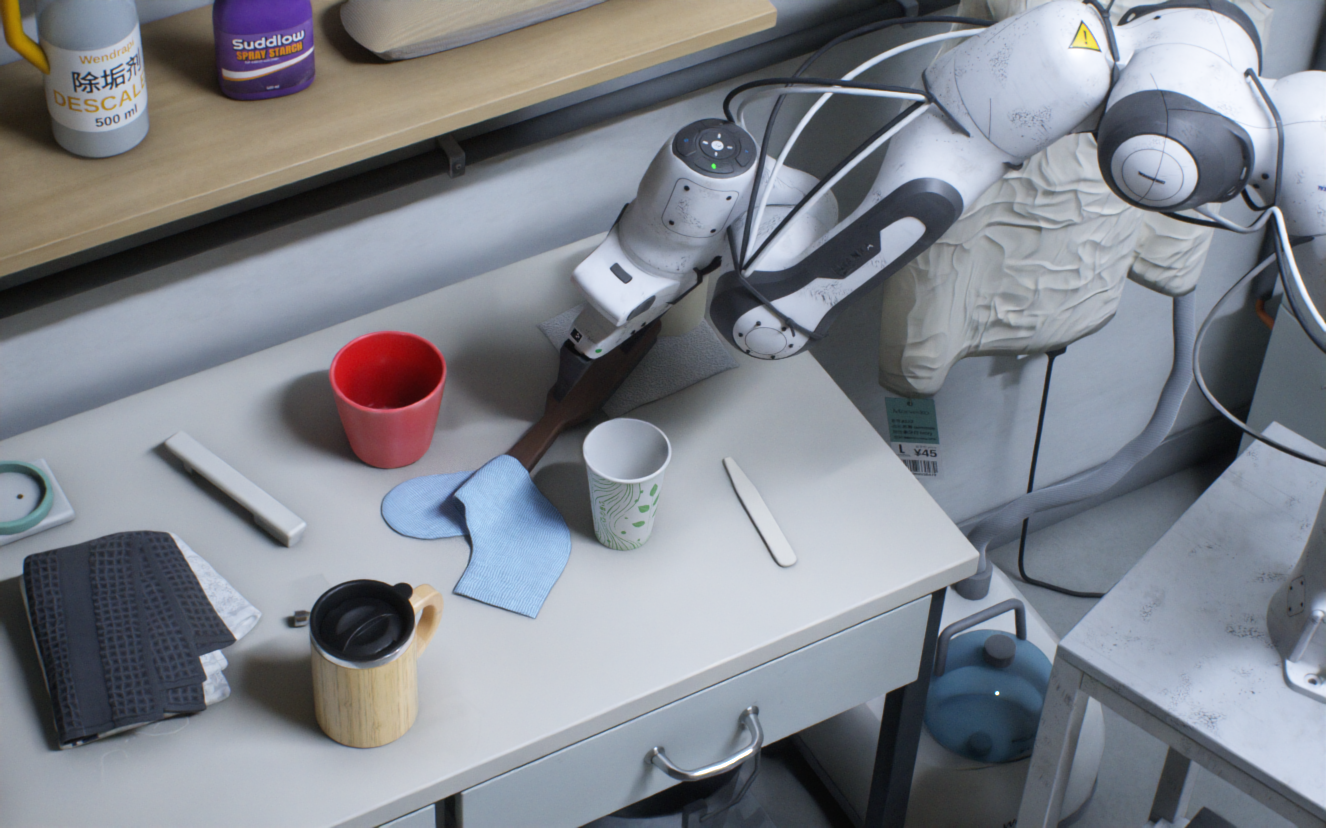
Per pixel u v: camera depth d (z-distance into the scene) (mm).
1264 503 2697
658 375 2765
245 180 2311
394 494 2636
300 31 2343
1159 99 2179
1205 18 2263
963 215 2659
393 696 2396
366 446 2635
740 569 2597
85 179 2302
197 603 2495
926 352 2769
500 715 2467
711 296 2849
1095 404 3666
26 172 2304
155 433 2681
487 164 2785
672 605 2563
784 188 2436
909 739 2836
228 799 2391
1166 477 3872
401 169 2689
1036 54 2237
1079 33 2234
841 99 2996
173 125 2354
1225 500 2697
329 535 2602
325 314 2810
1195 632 2580
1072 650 2559
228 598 2525
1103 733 3354
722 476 2677
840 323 3262
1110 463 3239
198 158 2326
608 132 2844
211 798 2391
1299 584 2532
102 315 2655
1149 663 2552
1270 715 2517
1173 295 2925
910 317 2739
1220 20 2266
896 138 2326
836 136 3033
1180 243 2881
